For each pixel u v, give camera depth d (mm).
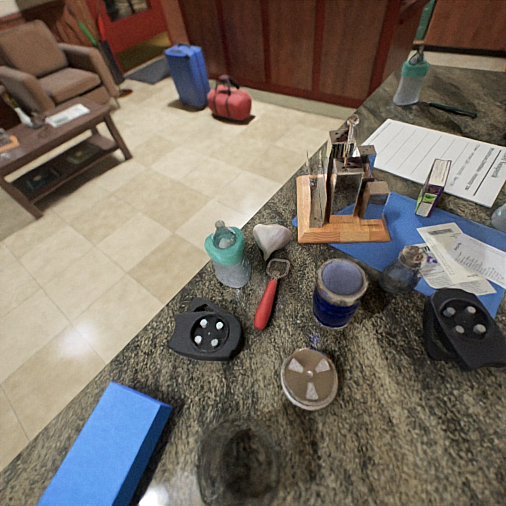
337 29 1974
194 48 2540
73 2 3192
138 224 1919
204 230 1798
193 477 315
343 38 1989
